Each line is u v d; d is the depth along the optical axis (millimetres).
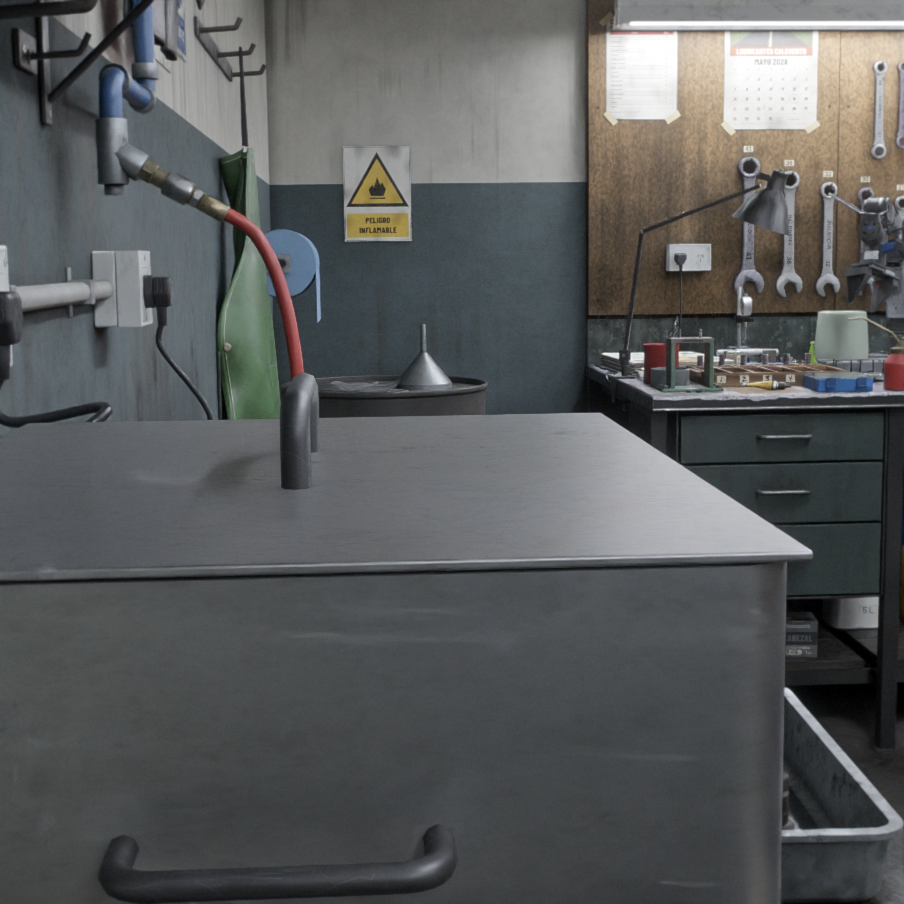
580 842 372
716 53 4288
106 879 344
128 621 358
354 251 4333
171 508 439
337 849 369
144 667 359
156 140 1957
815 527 3491
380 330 4368
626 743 370
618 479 485
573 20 4284
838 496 3485
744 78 4301
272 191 4295
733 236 4362
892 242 3820
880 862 771
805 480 3474
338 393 3790
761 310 4397
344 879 342
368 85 4272
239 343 2702
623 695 368
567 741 369
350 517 420
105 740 361
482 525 405
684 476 490
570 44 4292
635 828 373
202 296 2473
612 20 4255
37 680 358
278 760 365
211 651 360
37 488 481
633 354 4285
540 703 367
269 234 3190
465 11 4261
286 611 360
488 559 360
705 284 4376
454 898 372
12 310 833
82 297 1319
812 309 4406
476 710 366
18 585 355
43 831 363
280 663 361
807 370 3735
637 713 369
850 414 3460
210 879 341
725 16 4118
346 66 4261
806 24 4186
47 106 1254
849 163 4355
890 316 4245
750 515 415
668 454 3536
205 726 362
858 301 4412
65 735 360
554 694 367
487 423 653
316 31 4242
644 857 374
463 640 363
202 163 2513
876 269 3843
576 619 365
